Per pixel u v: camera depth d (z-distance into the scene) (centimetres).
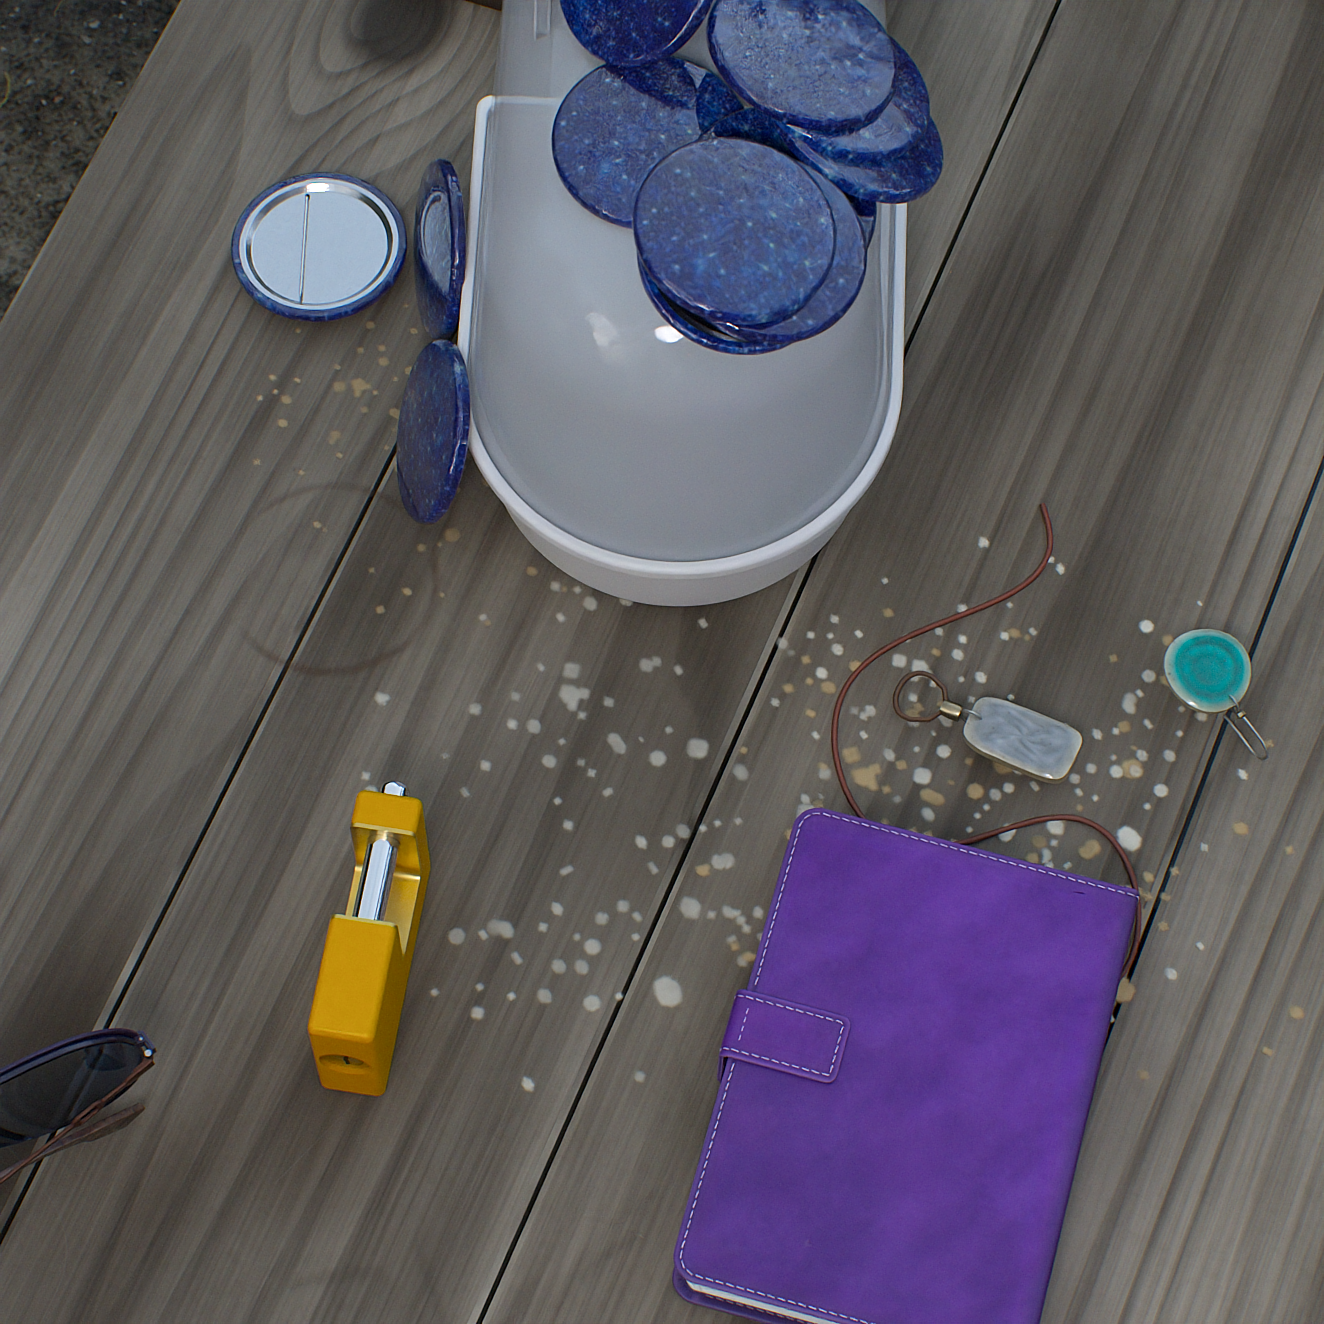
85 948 109.6
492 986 109.3
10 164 210.4
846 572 115.1
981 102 122.5
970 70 123.0
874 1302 102.7
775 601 114.7
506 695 113.2
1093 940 107.3
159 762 112.2
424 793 111.8
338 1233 106.1
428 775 112.1
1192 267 119.9
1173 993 109.4
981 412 117.5
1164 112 122.4
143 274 119.4
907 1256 103.2
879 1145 104.6
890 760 112.4
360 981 104.0
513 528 115.6
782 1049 105.5
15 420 117.1
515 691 113.3
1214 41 123.6
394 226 119.4
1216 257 120.0
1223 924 110.3
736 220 100.8
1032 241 120.2
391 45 123.2
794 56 103.1
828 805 111.8
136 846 111.0
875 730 112.8
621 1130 107.4
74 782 111.9
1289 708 113.3
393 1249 105.9
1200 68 123.1
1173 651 112.3
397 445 116.2
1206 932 110.2
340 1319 105.0
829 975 106.7
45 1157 107.1
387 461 117.0
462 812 111.6
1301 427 117.4
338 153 121.4
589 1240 106.0
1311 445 117.1
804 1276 103.0
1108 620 114.5
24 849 111.0
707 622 114.3
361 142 121.6
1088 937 107.3
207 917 110.1
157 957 109.5
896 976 106.7
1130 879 110.7
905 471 116.6
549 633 114.1
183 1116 107.5
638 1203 106.5
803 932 107.2
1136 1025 108.9
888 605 114.6
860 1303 102.7
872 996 106.4
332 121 121.9
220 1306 105.1
